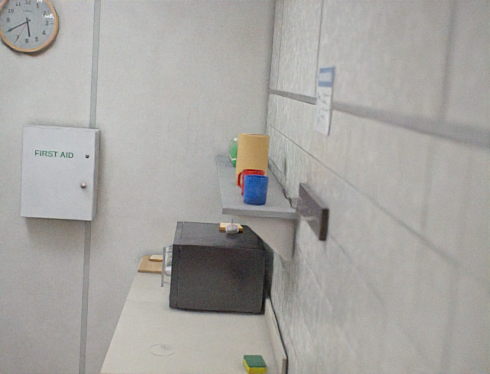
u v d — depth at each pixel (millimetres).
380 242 1321
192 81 3819
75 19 3745
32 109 3805
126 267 3956
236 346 2726
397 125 1250
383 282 1282
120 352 2587
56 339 4000
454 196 955
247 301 3087
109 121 3832
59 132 3679
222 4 3766
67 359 4020
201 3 3761
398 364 1159
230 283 3071
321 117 2045
